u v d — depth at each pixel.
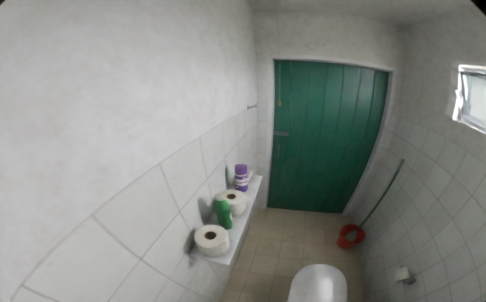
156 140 0.347
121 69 0.216
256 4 0.787
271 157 1.717
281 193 1.990
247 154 1.261
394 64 0.840
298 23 0.908
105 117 0.216
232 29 0.626
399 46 0.719
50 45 0.083
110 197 0.240
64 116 0.148
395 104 1.030
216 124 0.650
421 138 0.783
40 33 0.057
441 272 0.268
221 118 0.690
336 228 1.721
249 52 0.973
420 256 0.510
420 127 0.787
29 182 0.106
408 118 0.928
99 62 0.171
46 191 0.130
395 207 1.004
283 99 1.383
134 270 0.270
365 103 1.174
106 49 0.170
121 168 0.263
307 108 1.367
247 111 1.106
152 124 0.326
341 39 0.889
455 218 0.367
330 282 0.796
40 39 0.063
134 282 0.259
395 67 0.851
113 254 0.227
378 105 1.139
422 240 0.565
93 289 0.153
